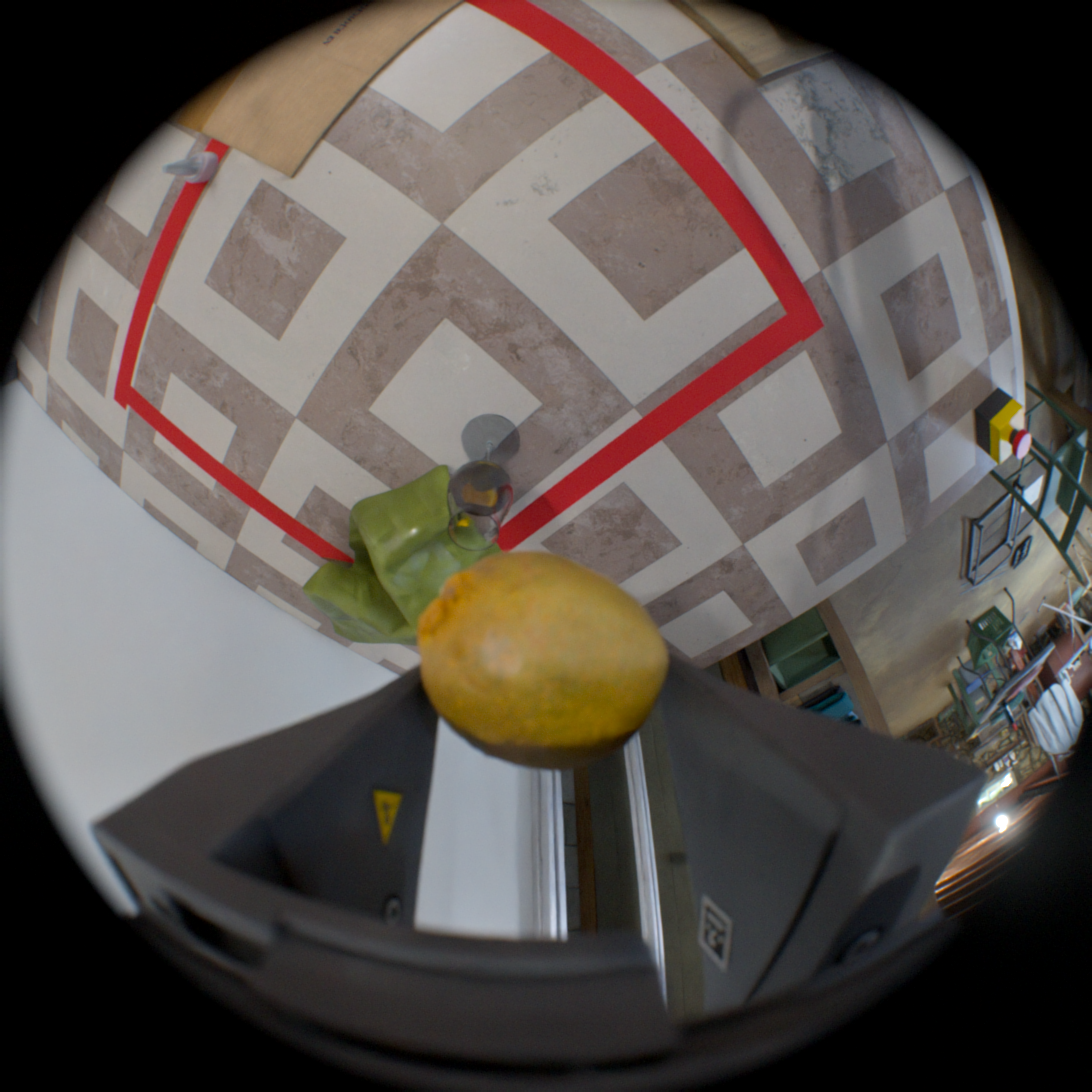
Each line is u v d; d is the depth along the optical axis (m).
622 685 0.074
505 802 0.626
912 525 0.445
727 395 0.341
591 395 0.344
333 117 0.160
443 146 0.198
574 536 0.446
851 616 1.847
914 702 3.113
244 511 0.408
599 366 0.326
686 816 0.073
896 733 3.859
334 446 0.364
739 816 0.052
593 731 0.073
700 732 0.072
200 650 0.390
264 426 0.342
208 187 0.172
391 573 0.385
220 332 0.270
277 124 0.150
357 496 0.404
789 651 1.442
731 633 0.577
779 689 1.877
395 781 0.065
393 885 0.055
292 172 0.186
